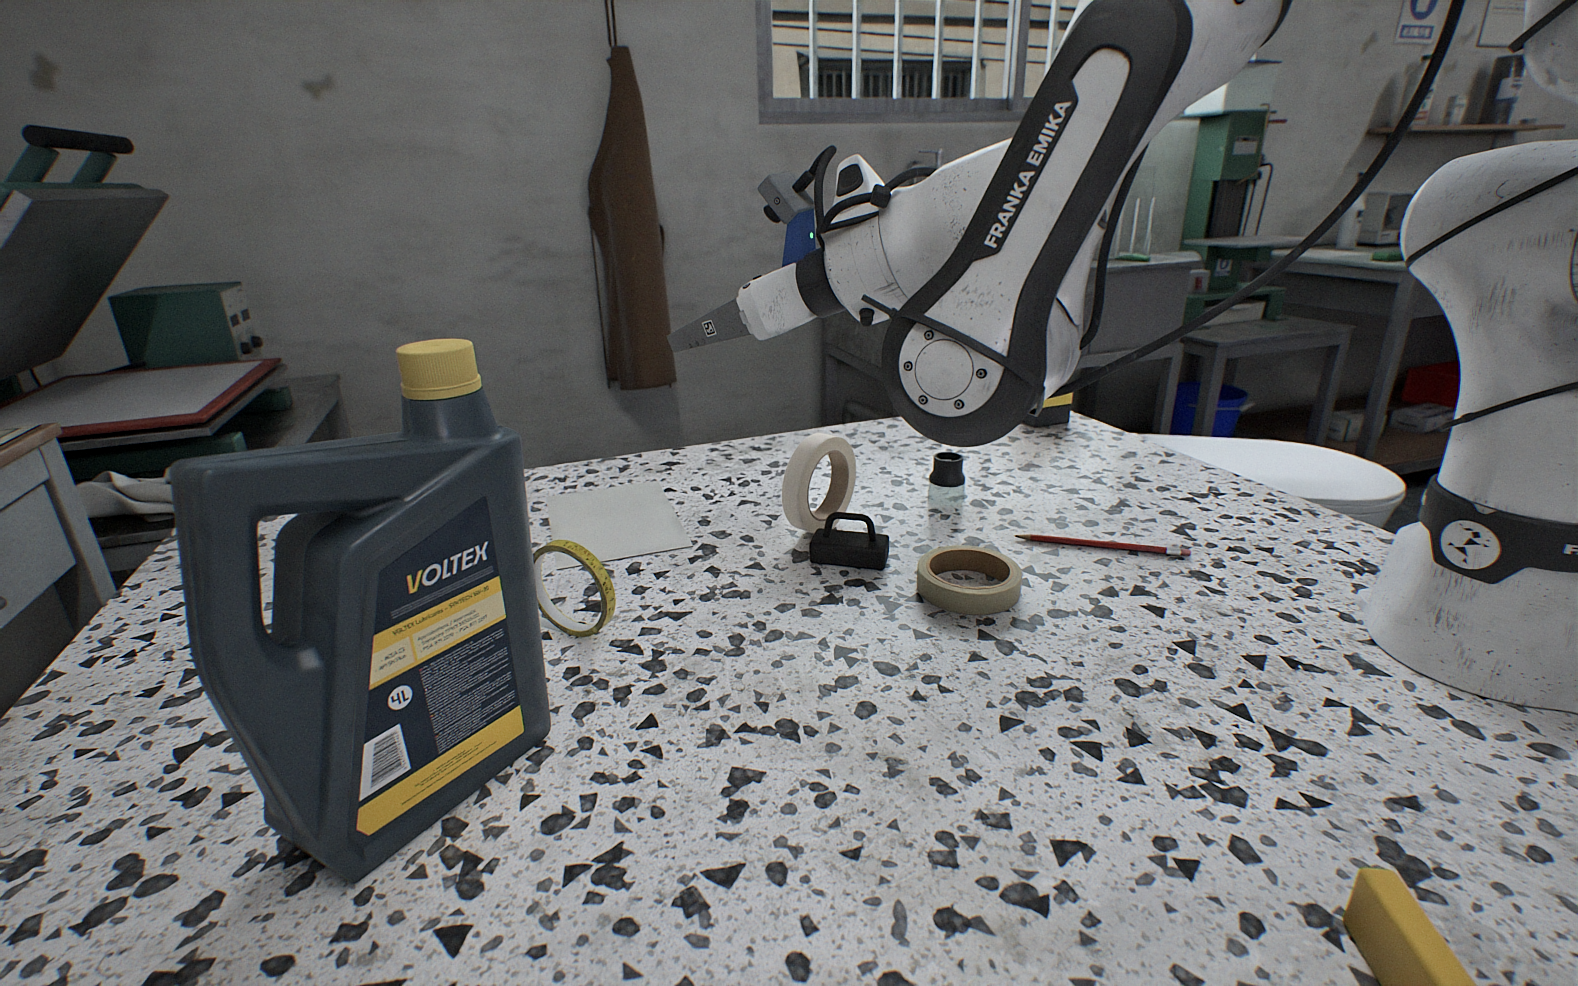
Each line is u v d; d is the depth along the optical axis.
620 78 1.911
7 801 0.514
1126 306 2.119
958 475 0.919
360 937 0.413
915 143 2.312
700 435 2.407
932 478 0.928
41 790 0.523
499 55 1.893
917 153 2.325
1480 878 0.427
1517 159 0.524
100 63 1.661
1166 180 2.647
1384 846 0.448
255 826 0.488
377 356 2.033
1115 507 0.907
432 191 1.945
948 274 0.436
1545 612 0.543
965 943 0.400
